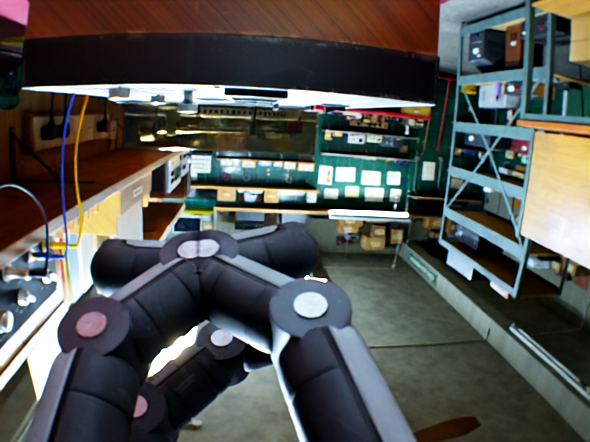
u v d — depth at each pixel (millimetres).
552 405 2926
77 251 1066
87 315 84
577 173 1709
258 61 242
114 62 232
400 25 245
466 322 4543
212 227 6557
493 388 3258
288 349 82
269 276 97
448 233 6698
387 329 4350
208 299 96
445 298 5180
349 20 242
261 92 268
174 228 6262
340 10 239
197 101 583
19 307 487
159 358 2092
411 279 5845
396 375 3496
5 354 809
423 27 247
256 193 6265
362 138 6145
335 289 92
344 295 91
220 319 95
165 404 106
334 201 6664
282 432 2727
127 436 72
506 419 2830
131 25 228
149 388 110
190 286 95
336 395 71
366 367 77
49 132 922
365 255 6810
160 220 1926
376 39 246
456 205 6622
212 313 96
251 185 6467
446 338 4171
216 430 2687
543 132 2142
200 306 96
